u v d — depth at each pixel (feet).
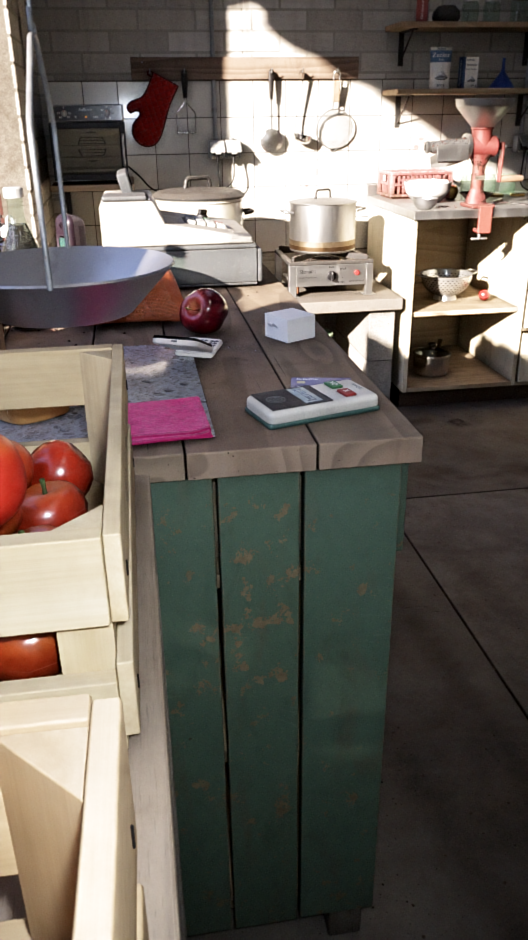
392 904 4.407
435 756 5.414
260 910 4.008
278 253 11.606
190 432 2.959
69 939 0.776
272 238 12.516
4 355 2.109
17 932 0.863
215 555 3.110
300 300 10.877
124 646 1.324
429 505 8.866
